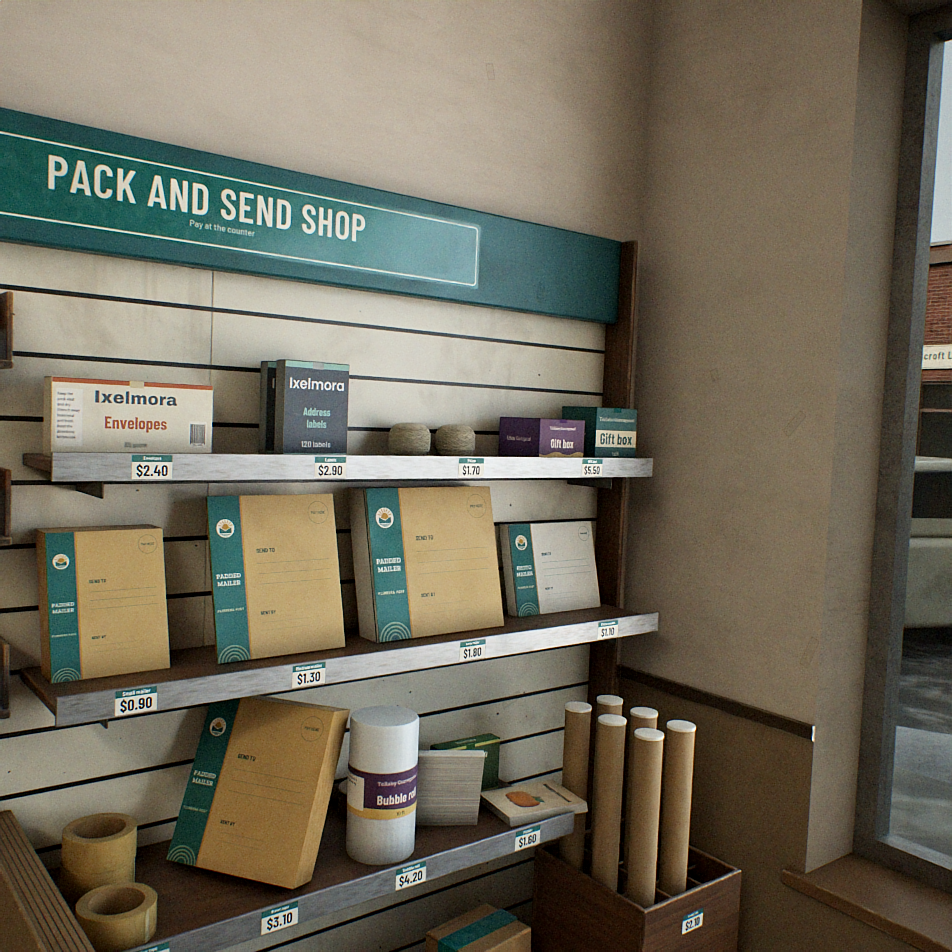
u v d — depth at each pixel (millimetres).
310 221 1670
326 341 1753
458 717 2016
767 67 1999
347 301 1774
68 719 1298
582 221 2158
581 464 1929
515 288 1973
